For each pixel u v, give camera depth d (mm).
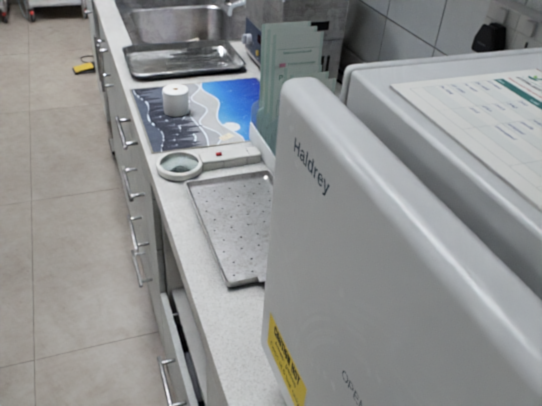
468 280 264
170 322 1419
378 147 360
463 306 261
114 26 1688
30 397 1640
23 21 4260
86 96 3274
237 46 1607
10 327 1847
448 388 284
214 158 1058
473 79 444
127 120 1458
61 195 2462
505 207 310
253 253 871
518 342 236
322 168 391
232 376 686
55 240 2215
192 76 1416
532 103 413
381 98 417
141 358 1775
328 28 1312
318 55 1012
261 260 859
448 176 354
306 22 1033
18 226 2273
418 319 301
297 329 501
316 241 424
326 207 395
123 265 2120
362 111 447
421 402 312
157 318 1718
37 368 1723
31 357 1755
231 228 919
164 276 1473
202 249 875
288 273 500
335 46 1349
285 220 485
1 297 1953
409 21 1193
